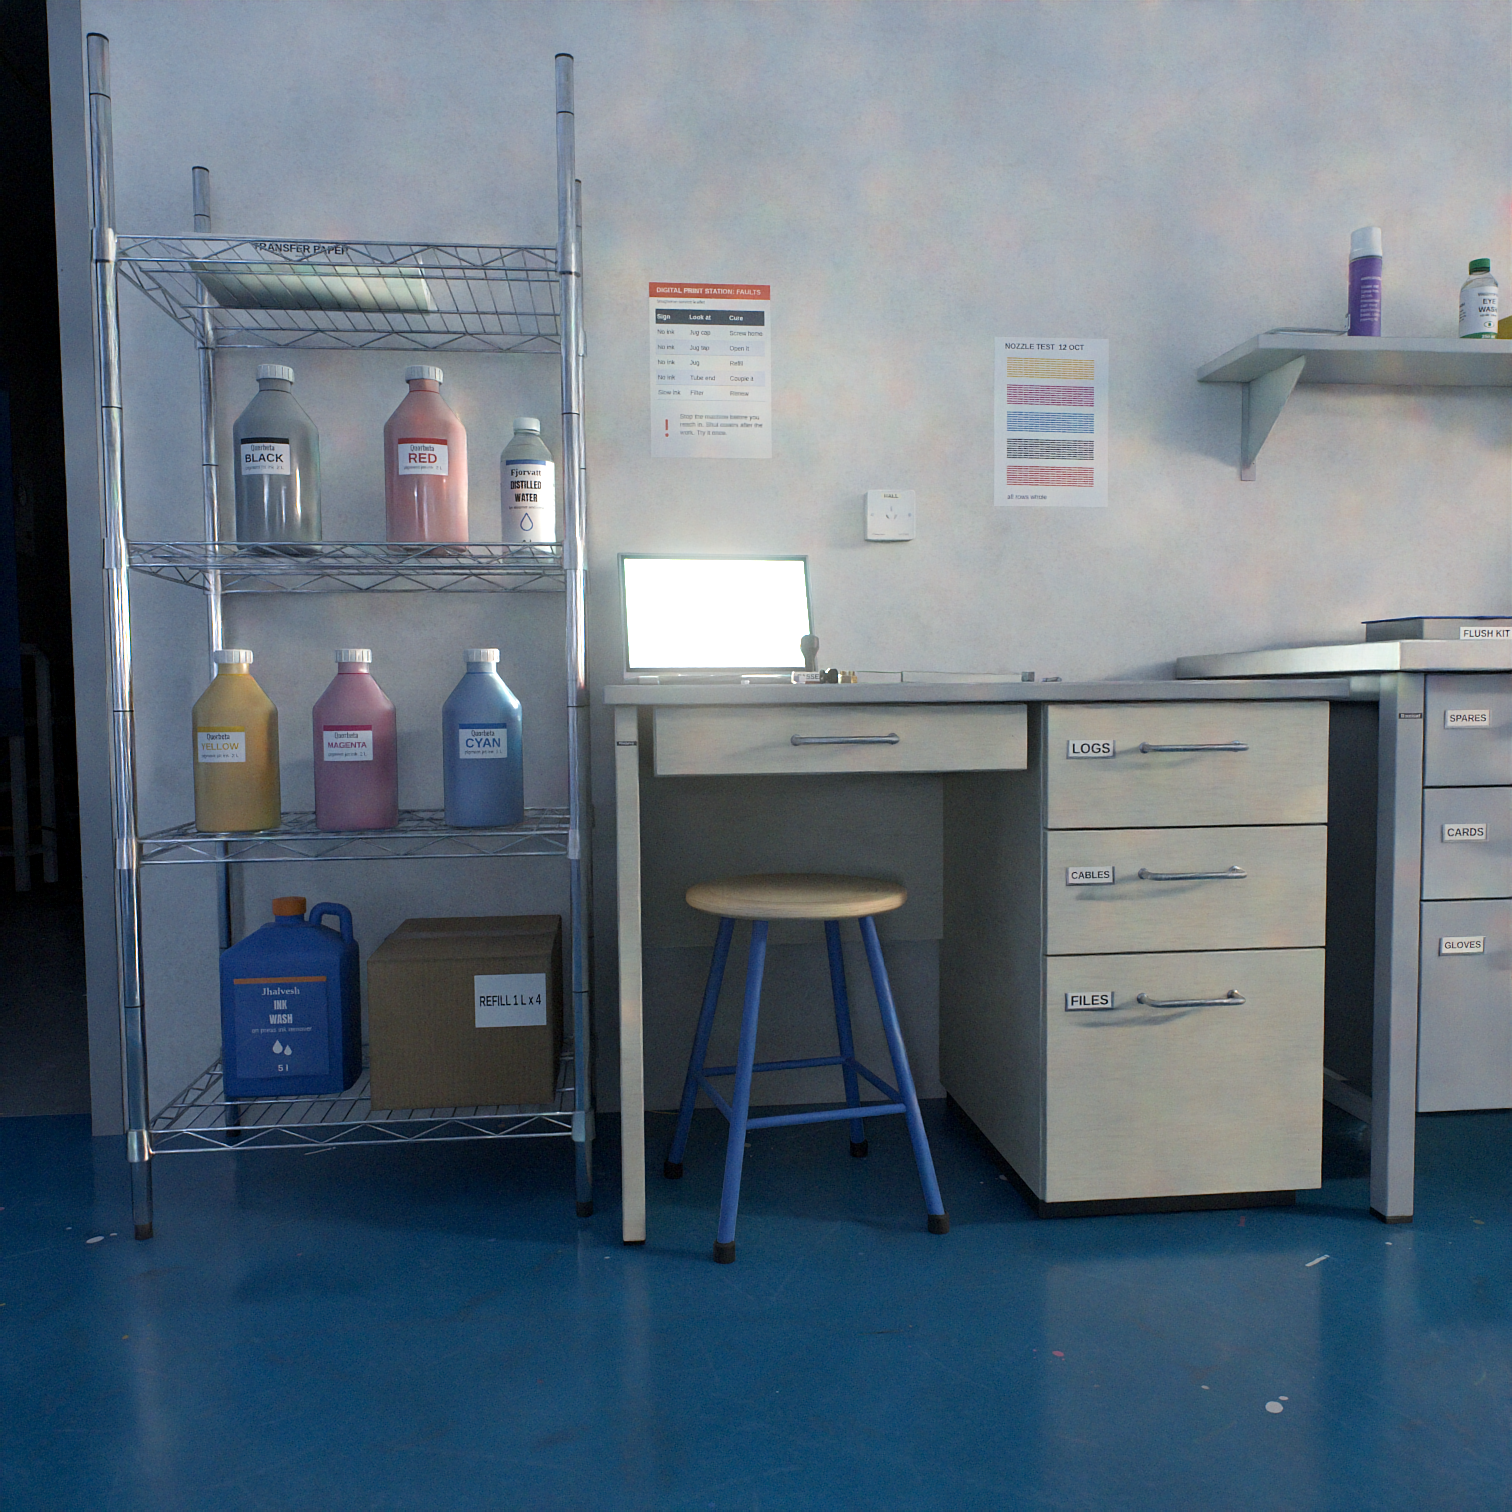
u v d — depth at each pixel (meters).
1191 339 2.282
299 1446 1.246
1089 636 2.293
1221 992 1.728
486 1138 1.780
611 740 2.213
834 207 2.201
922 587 2.256
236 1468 1.212
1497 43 2.311
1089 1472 1.192
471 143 2.132
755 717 1.649
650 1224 1.766
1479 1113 2.198
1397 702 1.700
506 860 2.206
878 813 2.204
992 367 2.247
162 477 2.110
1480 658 1.655
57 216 2.064
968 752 1.682
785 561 2.168
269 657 2.144
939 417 2.242
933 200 2.219
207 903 2.156
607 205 2.161
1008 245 2.237
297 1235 1.741
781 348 2.206
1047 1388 1.338
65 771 6.171
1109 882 1.701
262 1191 1.899
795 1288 1.570
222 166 2.092
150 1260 1.667
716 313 2.189
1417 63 2.297
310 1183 1.929
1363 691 1.791
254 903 2.165
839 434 2.225
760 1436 1.256
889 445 2.235
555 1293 1.563
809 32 2.180
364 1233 1.745
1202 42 2.253
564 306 1.719
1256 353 2.100
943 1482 1.179
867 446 2.231
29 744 5.796
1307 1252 1.658
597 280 2.166
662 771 1.641
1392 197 2.307
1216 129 2.265
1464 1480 1.175
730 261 2.188
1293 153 2.282
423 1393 1.340
